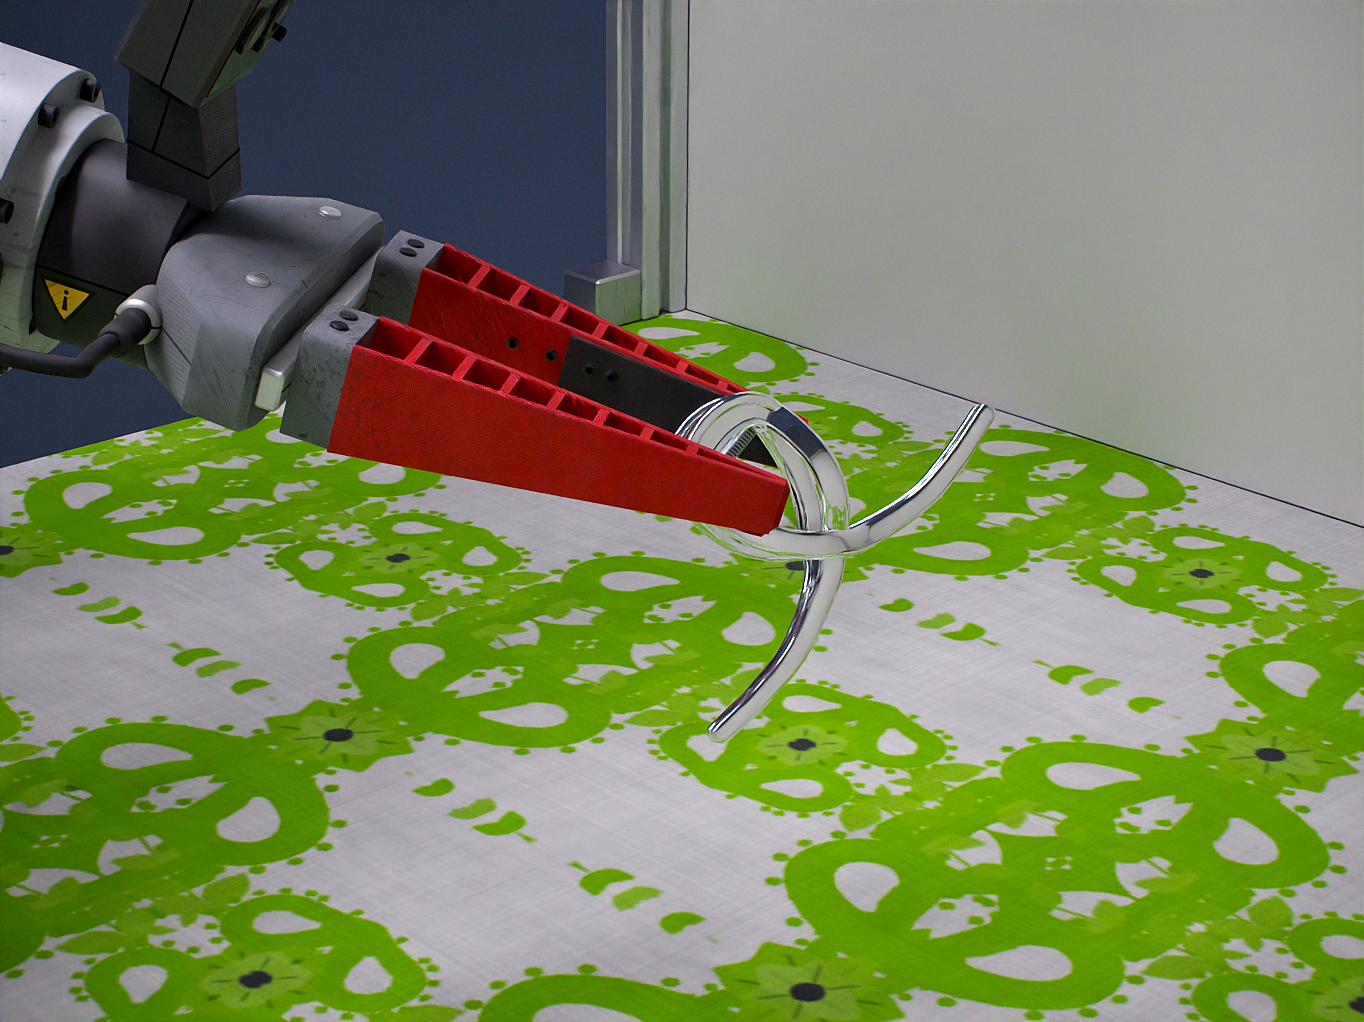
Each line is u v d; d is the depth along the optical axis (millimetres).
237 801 877
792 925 806
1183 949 795
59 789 884
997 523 1109
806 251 1305
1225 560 1074
